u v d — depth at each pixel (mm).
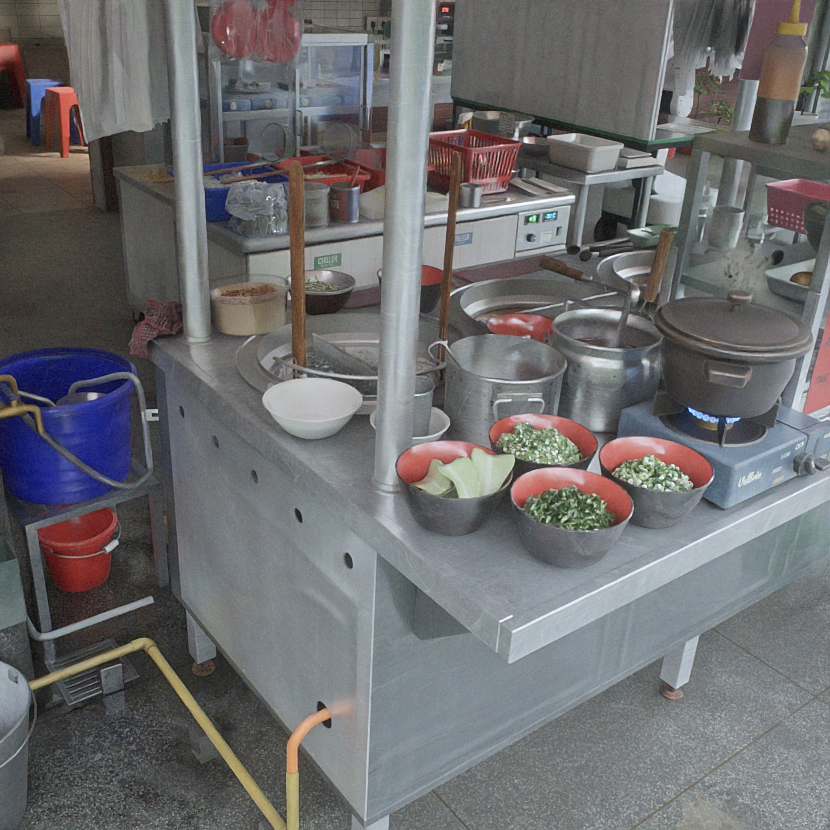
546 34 4525
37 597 2225
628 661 1909
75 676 2143
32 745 1961
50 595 2405
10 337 3896
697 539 1260
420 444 1292
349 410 1494
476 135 3839
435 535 1242
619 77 4245
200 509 1835
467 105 5122
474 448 1258
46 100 7022
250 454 1589
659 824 1865
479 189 3480
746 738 2086
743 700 2194
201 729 1928
